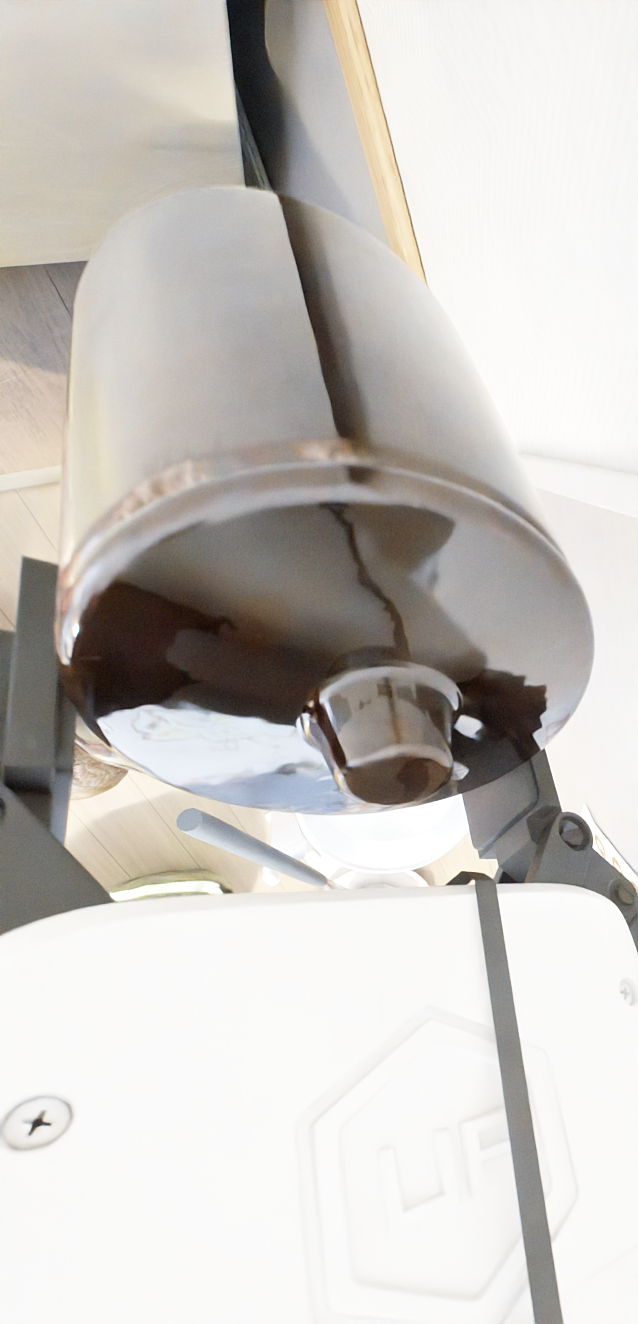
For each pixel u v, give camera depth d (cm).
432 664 10.2
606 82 16.8
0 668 9.1
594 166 18.6
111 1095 6.4
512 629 10.4
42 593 9.2
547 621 10.6
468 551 8.9
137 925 7.2
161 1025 6.9
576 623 11.0
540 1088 9.5
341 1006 8.2
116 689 8.8
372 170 35.8
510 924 10.6
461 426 9.5
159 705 9.2
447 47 24.2
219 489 7.2
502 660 10.9
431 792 11.0
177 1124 6.6
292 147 60.3
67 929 6.8
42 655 8.8
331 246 10.5
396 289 11.0
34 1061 6.2
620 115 16.7
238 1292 6.3
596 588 30.1
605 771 40.8
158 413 7.9
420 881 57.5
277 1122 7.2
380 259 11.3
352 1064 7.9
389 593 8.9
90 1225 5.9
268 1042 7.5
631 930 15.5
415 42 26.6
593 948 11.6
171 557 7.5
